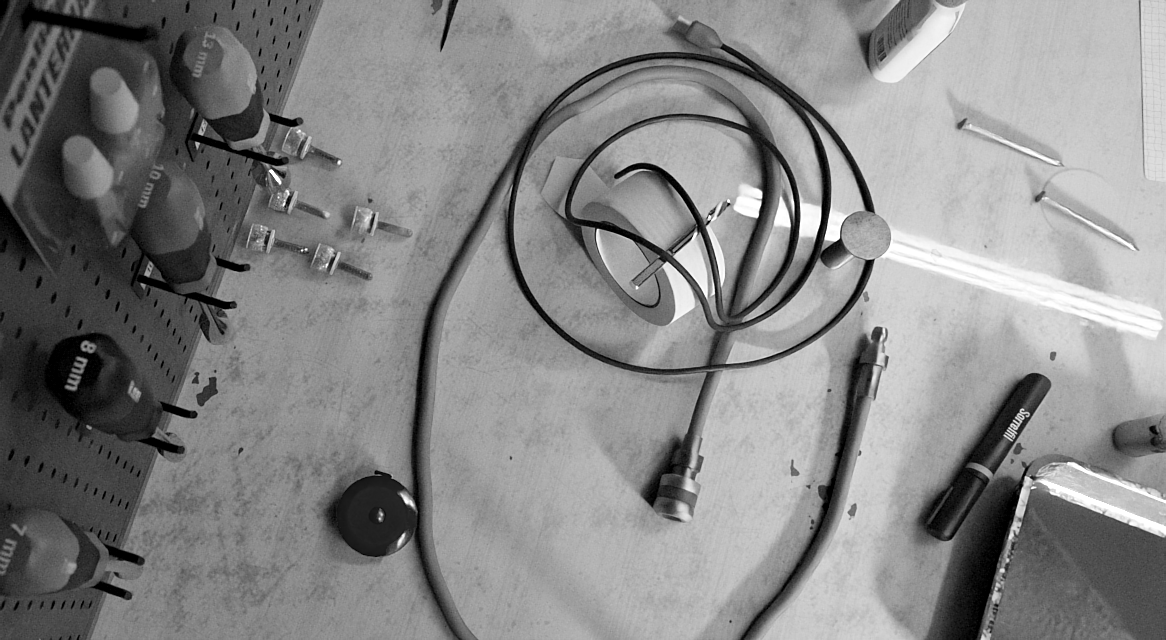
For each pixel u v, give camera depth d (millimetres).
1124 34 751
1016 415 679
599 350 700
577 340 702
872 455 688
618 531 676
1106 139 735
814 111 732
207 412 689
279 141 728
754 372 698
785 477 684
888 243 666
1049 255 717
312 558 671
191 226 408
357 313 704
